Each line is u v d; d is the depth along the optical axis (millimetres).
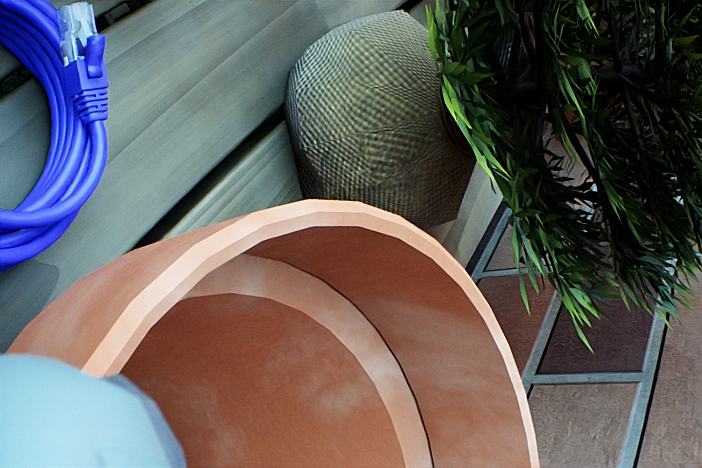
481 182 523
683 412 358
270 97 340
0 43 219
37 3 204
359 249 164
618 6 306
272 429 237
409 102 322
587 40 234
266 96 338
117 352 96
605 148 250
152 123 281
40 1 205
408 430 223
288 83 346
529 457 211
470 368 205
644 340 411
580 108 227
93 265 259
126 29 267
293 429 234
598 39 223
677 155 248
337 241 157
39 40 213
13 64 225
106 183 263
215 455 253
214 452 252
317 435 232
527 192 279
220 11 311
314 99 321
